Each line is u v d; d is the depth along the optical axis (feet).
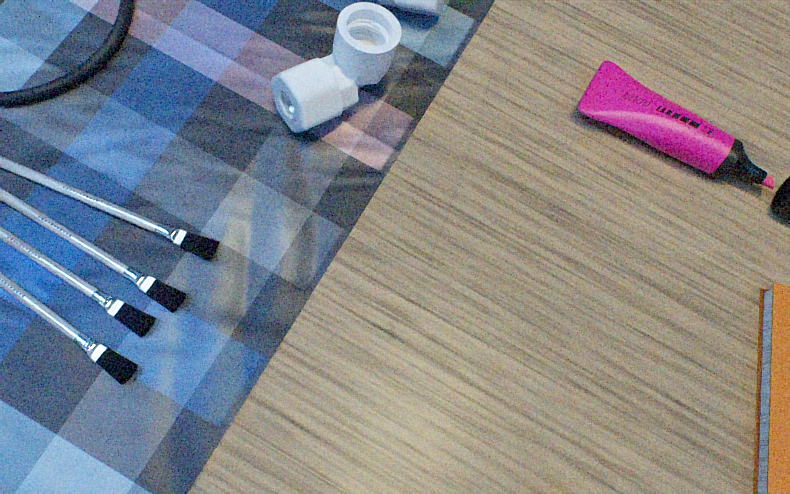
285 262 1.104
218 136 1.166
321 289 1.098
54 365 1.023
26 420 0.995
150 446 0.998
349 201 1.147
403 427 1.039
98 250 1.066
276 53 1.227
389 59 1.095
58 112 1.155
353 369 1.061
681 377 1.101
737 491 1.050
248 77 1.207
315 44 1.240
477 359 1.082
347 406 1.042
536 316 1.113
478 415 1.054
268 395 1.037
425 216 1.153
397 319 1.092
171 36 1.220
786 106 1.287
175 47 1.214
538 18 1.304
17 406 1.000
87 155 1.134
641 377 1.095
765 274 1.172
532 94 1.248
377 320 1.089
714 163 1.172
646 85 1.276
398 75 1.234
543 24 1.300
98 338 1.041
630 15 1.324
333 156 1.172
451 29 1.276
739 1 1.358
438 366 1.074
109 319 1.051
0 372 1.013
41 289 1.057
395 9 1.280
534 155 1.208
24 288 1.055
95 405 1.009
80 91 1.171
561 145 1.219
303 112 1.088
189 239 1.087
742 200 1.214
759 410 1.091
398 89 1.225
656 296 1.142
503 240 1.151
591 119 1.242
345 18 1.074
